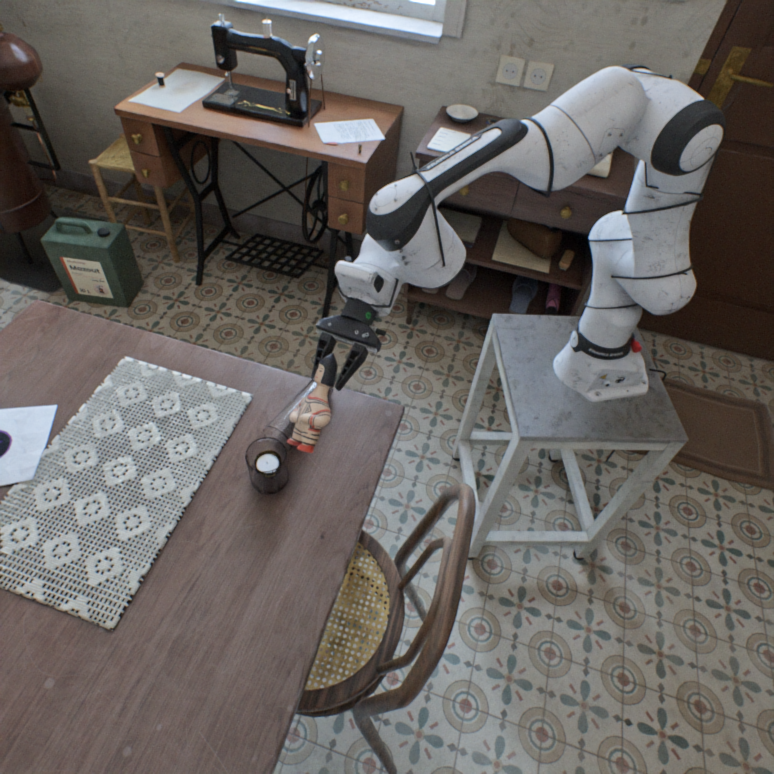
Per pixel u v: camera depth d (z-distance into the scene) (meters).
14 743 0.748
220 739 0.762
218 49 1.857
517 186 1.768
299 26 1.988
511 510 1.857
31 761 0.737
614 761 1.415
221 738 0.763
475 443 1.887
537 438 1.230
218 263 2.600
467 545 0.840
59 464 1.022
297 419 0.842
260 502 0.996
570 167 0.782
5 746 0.746
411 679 0.795
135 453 1.041
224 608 0.874
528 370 1.352
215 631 0.851
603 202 1.718
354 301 0.878
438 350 2.316
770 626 1.657
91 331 1.242
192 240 2.703
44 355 1.189
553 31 1.760
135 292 2.405
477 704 1.478
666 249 0.998
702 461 2.016
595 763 1.409
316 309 2.435
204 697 0.794
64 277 2.283
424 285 0.875
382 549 1.264
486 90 1.948
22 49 1.965
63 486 0.989
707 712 1.499
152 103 1.953
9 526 0.934
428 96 2.024
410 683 0.797
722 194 1.960
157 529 0.944
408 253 0.806
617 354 1.233
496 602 1.656
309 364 2.225
